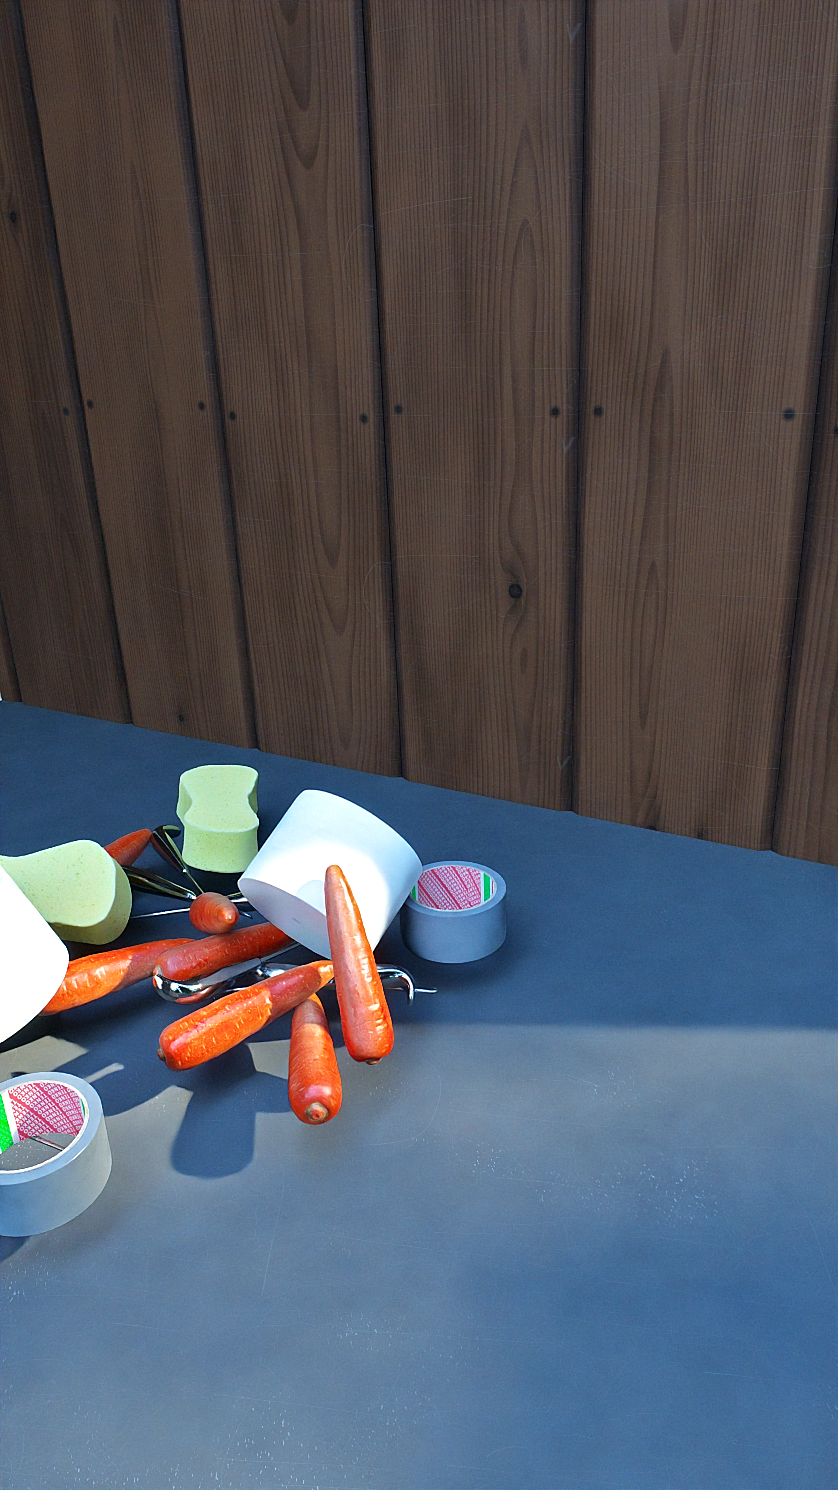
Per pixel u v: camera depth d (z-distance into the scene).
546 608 1.229
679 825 1.248
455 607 1.287
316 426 1.289
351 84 1.115
